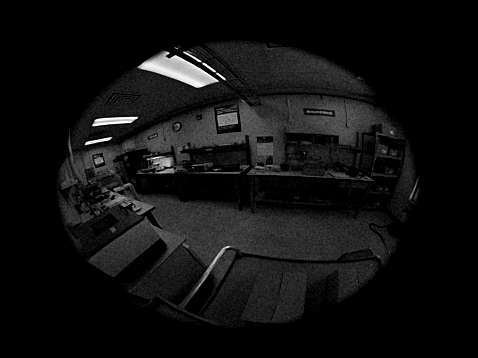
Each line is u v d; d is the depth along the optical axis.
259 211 2.202
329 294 0.196
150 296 0.292
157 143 3.093
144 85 0.863
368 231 1.129
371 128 1.225
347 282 0.188
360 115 1.210
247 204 2.493
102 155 3.318
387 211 1.296
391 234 0.833
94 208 0.913
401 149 0.880
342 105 1.274
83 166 2.533
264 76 1.122
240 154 2.466
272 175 1.664
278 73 0.991
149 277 0.351
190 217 2.138
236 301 0.266
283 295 0.222
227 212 2.253
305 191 2.359
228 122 2.195
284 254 1.196
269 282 0.286
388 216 1.214
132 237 0.379
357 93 0.953
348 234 1.234
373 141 1.325
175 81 1.023
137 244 0.394
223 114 2.134
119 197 1.239
